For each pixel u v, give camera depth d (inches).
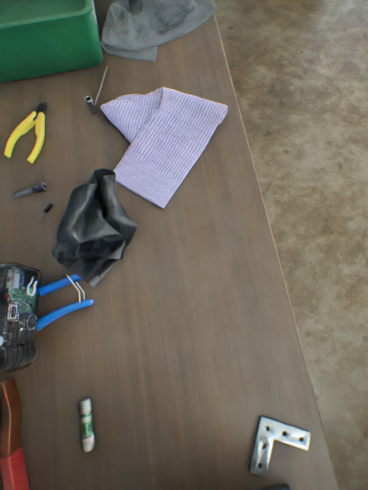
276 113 56.23
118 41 17.74
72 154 16.28
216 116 16.10
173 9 18.09
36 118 16.77
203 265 14.57
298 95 57.30
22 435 12.65
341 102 56.80
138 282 14.37
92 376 13.25
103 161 16.15
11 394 12.59
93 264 14.29
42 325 13.25
